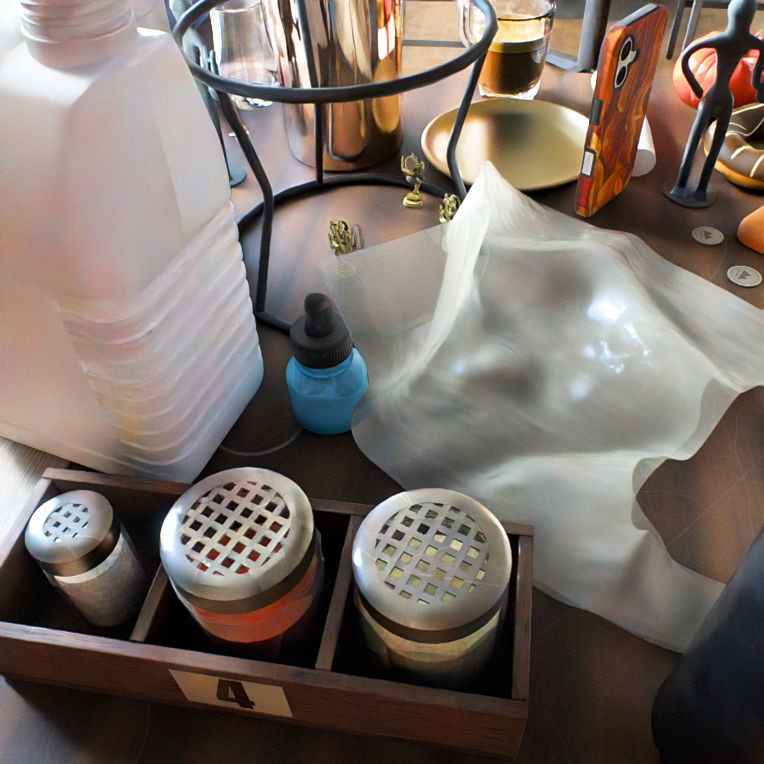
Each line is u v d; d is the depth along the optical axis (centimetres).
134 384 34.9
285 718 33.4
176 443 38.9
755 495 41.5
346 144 65.1
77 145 27.1
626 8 274.4
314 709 31.8
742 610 23.5
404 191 64.7
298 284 56.3
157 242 32.1
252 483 31.9
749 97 67.3
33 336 34.7
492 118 73.0
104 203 28.7
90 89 26.6
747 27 52.0
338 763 32.7
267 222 49.4
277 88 39.4
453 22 282.8
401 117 67.7
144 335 33.3
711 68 67.1
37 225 29.0
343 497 42.5
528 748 32.8
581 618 36.9
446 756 32.7
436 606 27.4
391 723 31.4
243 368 43.8
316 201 64.2
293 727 33.8
